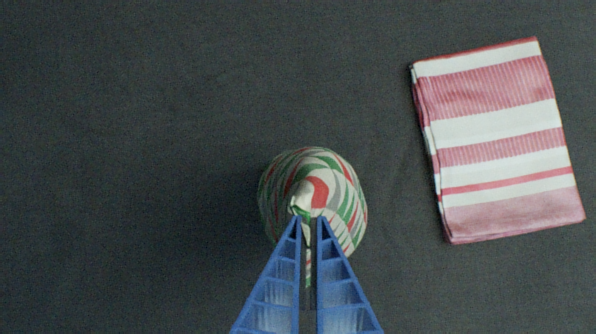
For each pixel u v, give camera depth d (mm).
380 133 568
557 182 535
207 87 587
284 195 246
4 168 594
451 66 557
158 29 598
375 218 559
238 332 119
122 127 589
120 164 585
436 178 541
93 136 590
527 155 546
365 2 584
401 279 551
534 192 538
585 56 561
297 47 584
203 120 583
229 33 591
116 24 602
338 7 586
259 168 573
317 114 575
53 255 580
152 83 592
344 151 569
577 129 554
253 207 570
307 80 580
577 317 535
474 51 554
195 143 581
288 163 307
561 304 538
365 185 564
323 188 188
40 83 601
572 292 538
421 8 579
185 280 567
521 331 538
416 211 557
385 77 574
